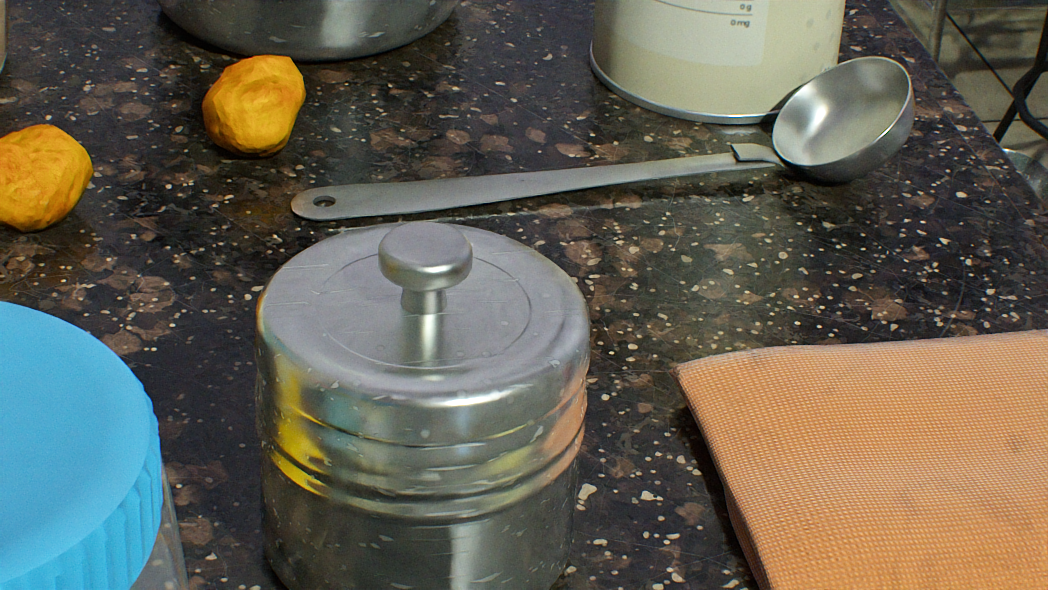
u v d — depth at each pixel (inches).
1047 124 104.75
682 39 31.76
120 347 26.98
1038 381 26.18
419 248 22.03
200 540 24.01
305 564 22.75
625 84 32.73
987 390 25.98
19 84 32.45
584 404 22.88
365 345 21.90
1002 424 25.55
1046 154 102.28
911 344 26.79
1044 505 24.26
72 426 14.54
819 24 32.07
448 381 21.39
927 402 25.74
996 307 28.56
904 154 31.83
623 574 23.85
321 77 33.01
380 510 21.83
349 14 32.59
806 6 31.68
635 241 29.52
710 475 25.36
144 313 27.61
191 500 24.58
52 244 28.85
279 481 22.57
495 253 23.35
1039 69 97.84
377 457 21.53
